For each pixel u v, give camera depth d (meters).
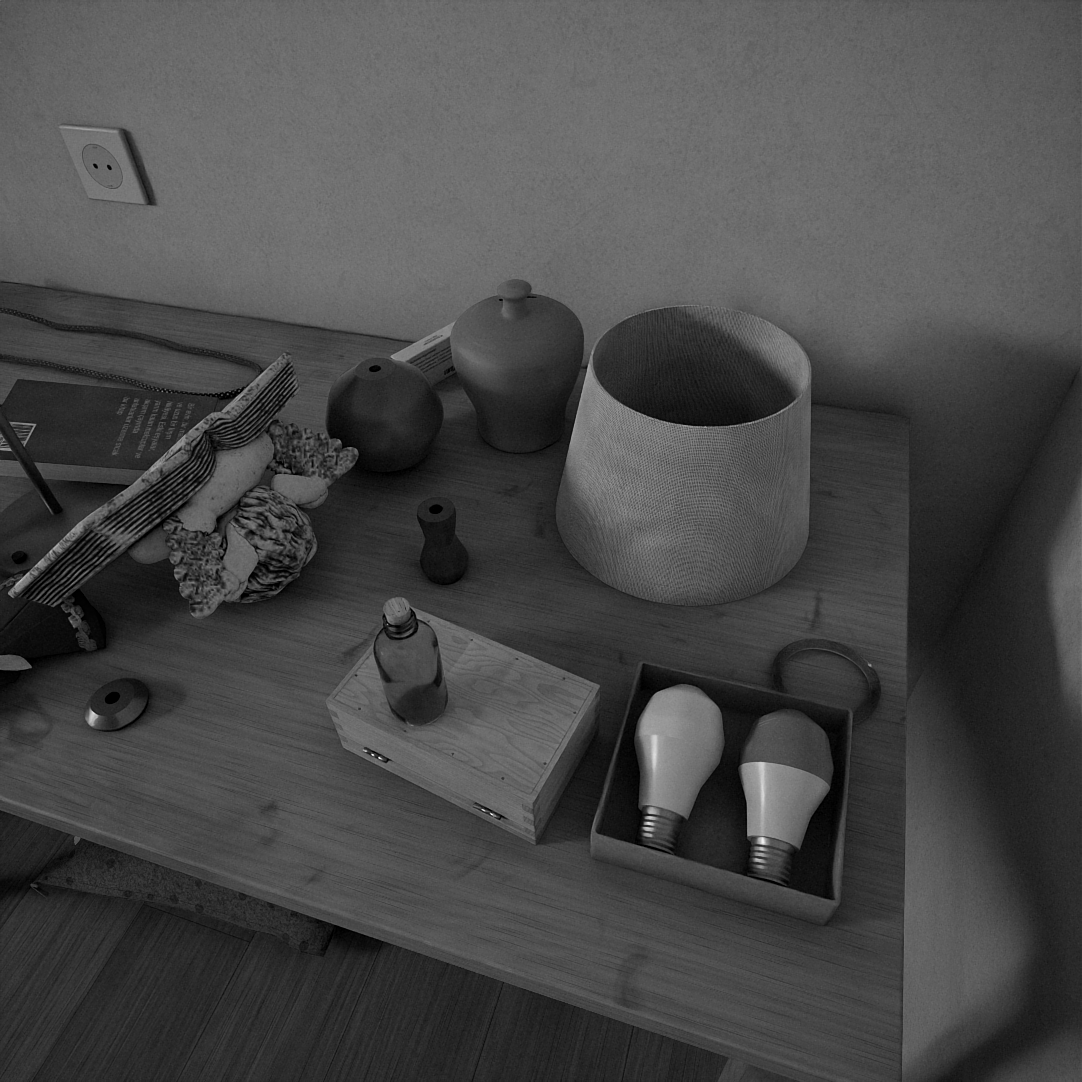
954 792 0.882
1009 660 0.799
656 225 0.800
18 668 0.631
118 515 0.560
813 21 0.646
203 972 1.201
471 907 0.517
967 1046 0.706
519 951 0.498
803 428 0.629
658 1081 1.087
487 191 0.829
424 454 0.785
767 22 0.656
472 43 0.735
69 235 1.042
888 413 0.865
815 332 0.827
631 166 0.768
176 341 0.994
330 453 0.722
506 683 0.561
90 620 0.669
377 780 0.580
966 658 0.938
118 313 1.045
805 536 0.712
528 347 0.731
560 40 0.712
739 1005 0.473
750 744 0.532
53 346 0.996
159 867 1.232
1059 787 0.633
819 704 0.571
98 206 0.995
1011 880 0.687
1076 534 0.700
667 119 0.730
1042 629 0.732
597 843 0.515
